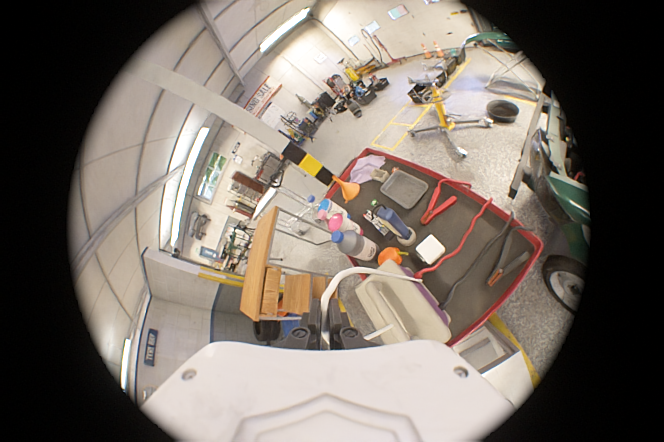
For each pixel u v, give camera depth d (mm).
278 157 5381
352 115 3172
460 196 389
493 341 396
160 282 1175
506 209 659
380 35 2084
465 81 1033
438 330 190
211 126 3923
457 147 1021
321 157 3391
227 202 6125
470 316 255
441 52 1346
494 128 763
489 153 820
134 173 1195
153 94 692
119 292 1056
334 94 4931
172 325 1194
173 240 3957
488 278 250
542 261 340
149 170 1665
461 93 1097
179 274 1271
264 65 3243
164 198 2942
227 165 5139
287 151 1123
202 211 5752
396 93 2198
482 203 321
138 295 1953
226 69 2030
